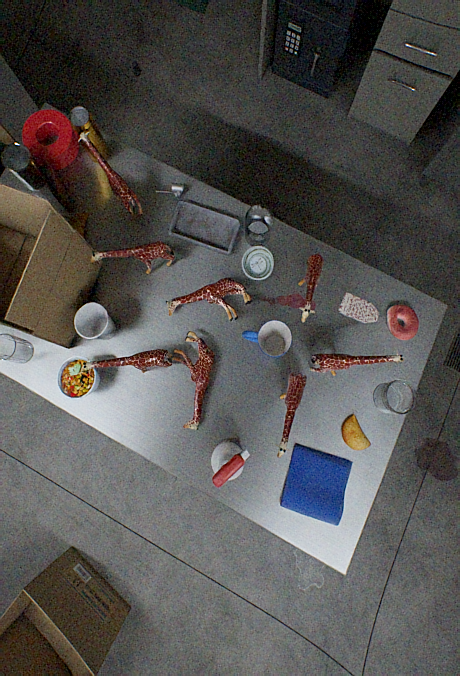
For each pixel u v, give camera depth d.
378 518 1.818
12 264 1.097
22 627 1.716
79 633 1.445
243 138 2.172
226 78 2.241
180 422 1.023
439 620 1.748
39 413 1.921
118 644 1.742
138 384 1.042
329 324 1.065
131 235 1.117
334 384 1.036
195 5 2.321
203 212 1.118
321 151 2.152
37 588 1.464
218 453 0.898
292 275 1.090
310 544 0.968
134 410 1.030
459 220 2.072
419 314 1.067
